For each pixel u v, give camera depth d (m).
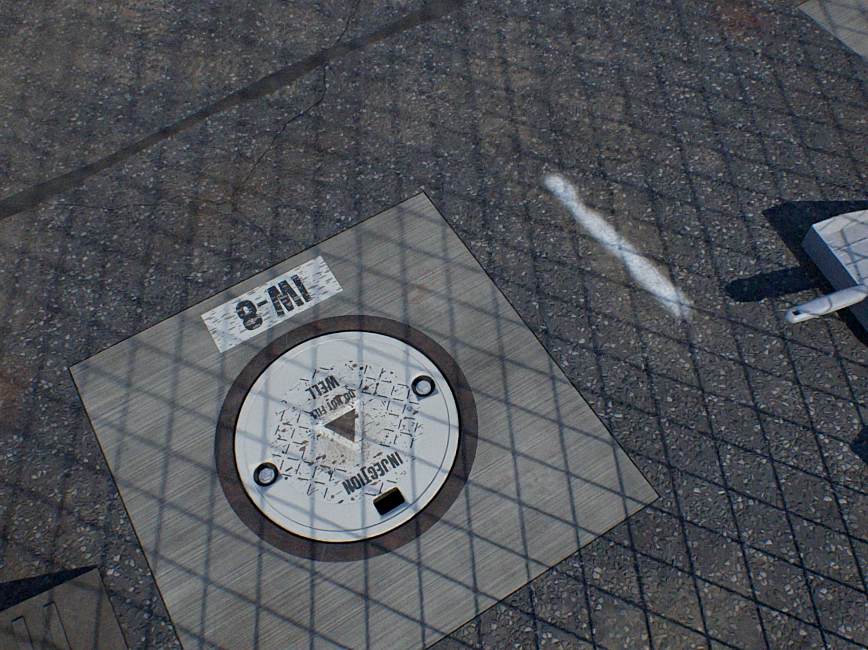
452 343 1.157
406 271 1.223
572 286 1.198
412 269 1.225
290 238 1.264
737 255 1.214
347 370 1.144
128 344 1.178
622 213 1.262
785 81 1.392
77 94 1.447
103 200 1.319
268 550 1.017
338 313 1.190
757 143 1.324
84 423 1.117
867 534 0.996
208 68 1.467
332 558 1.008
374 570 0.999
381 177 1.320
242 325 1.186
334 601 0.982
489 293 1.197
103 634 0.965
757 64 1.415
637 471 1.049
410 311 1.187
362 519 1.034
